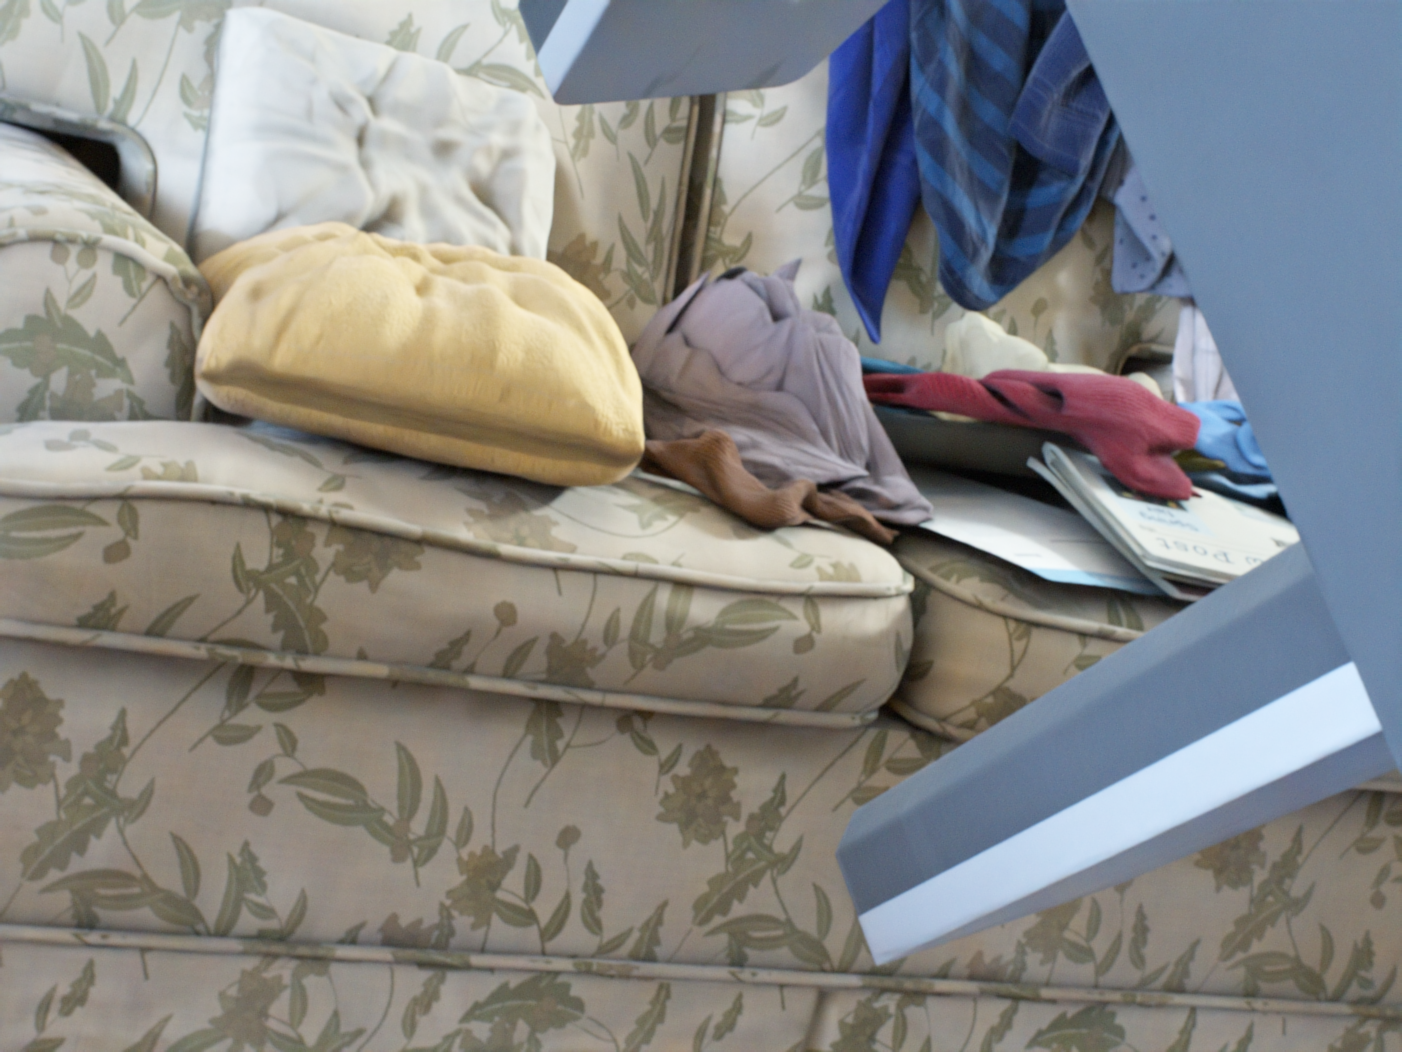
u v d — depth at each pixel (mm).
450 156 1821
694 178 2107
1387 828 1880
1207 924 1832
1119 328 2249
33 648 1416
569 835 1587
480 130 1832
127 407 1523
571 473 1519
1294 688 105
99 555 1386
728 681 1577
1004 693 1660
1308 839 1848
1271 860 1837
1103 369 2247
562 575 1512
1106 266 2207
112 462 1398
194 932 1509
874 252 2064
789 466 1699
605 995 1637
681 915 1643
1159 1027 1843
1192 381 2183
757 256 2080
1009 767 126
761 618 1570
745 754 1628
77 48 1817
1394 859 1890
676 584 1547
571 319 1561
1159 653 114
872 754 1672
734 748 1624
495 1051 1614
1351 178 82
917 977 1745
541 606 1506
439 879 1559
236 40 1792
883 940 142
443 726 1532
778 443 1724
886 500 1706
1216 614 110
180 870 1486
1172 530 1769
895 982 1727
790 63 166
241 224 1730
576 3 151
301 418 1473
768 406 1739
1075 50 2093
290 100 1775
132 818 1463
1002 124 2089
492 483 1546
